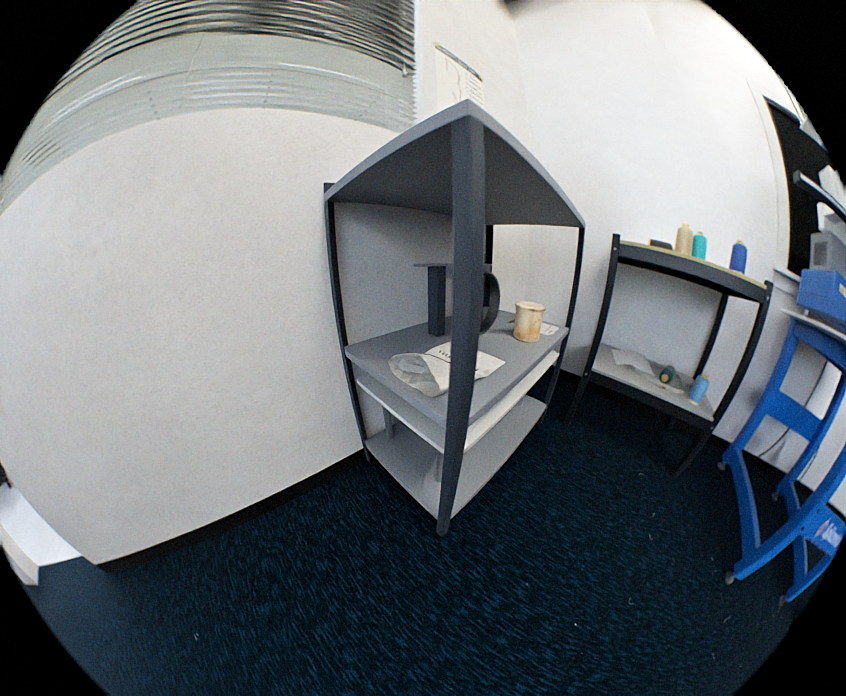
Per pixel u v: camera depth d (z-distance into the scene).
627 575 0.254
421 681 0.147
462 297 0.200
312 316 0.450
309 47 0.143
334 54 0.187
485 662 0.176
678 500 0.362
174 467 0.282
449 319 0.704
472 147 0.130
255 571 0.319
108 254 0.110
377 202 0.419
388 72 0.286
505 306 1.044
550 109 0.572
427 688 0.132
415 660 0.192
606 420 0.806
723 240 0.285
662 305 0.621
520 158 0.184
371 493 0.599
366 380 0.552
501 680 0.130
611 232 0.696
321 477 0.602
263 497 0.475
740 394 0.343
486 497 0.575
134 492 0.194
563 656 0.142
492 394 0.332
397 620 0.277
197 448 0.324
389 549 0.441
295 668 0.132
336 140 0.314
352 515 0.526
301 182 0.318
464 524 0.503
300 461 0.538
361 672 0.158
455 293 0.204
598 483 0.541
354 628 0.251
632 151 0.431
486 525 0.493
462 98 0.428
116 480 0.159
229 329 0.332
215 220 0.242
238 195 0.251
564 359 1.115
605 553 0.334
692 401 0.410
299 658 0.157
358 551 0.430
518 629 0.232
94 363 0.127
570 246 0.880
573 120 0.535
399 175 0.267
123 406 0.186
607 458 0.622
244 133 0.195
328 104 0.268
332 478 0.635
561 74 0.396
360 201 0.396
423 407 0.320
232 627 0.163
